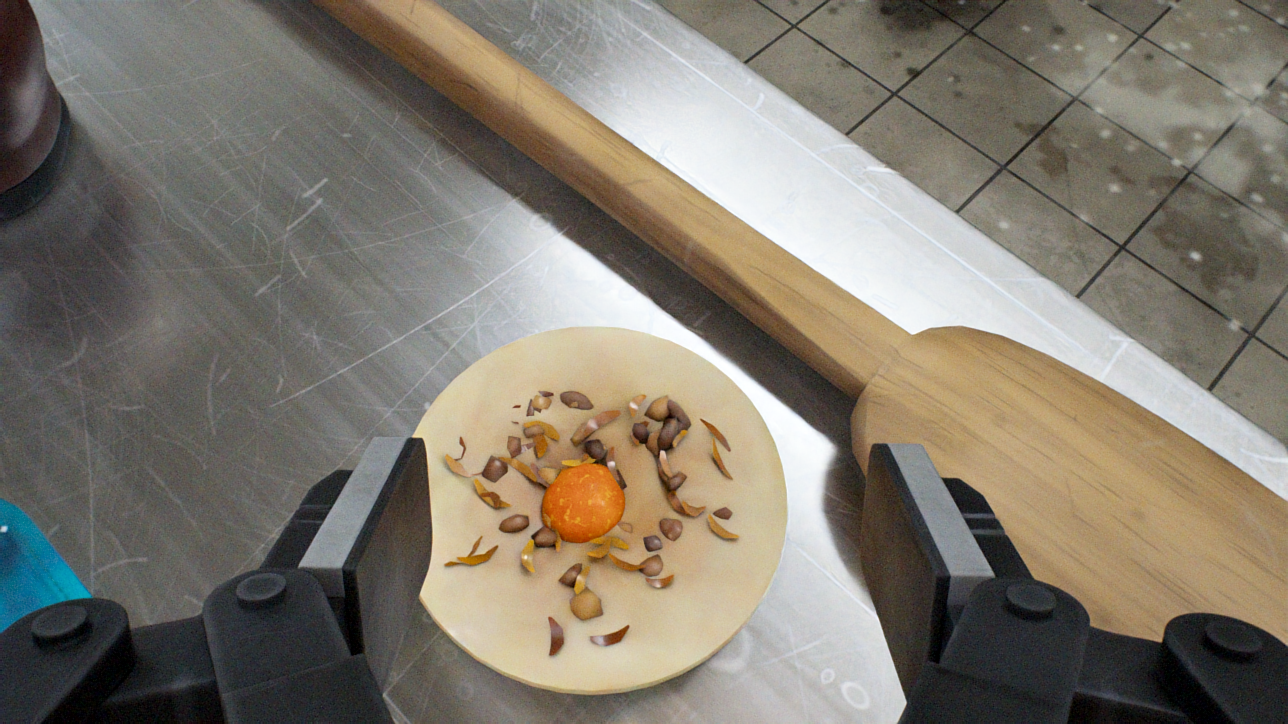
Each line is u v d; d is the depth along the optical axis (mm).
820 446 333
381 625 127
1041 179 1482
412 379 338
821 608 306
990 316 363
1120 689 104
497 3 429
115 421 324
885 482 141
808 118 406
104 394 329
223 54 406
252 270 356
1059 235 1432
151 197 369
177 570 301
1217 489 307
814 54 1586
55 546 303
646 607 268
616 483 286
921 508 129
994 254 377
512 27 422
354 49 411
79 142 380
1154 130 1544
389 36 387
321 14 420
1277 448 342
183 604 297
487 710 286
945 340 330
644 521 282
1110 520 292
